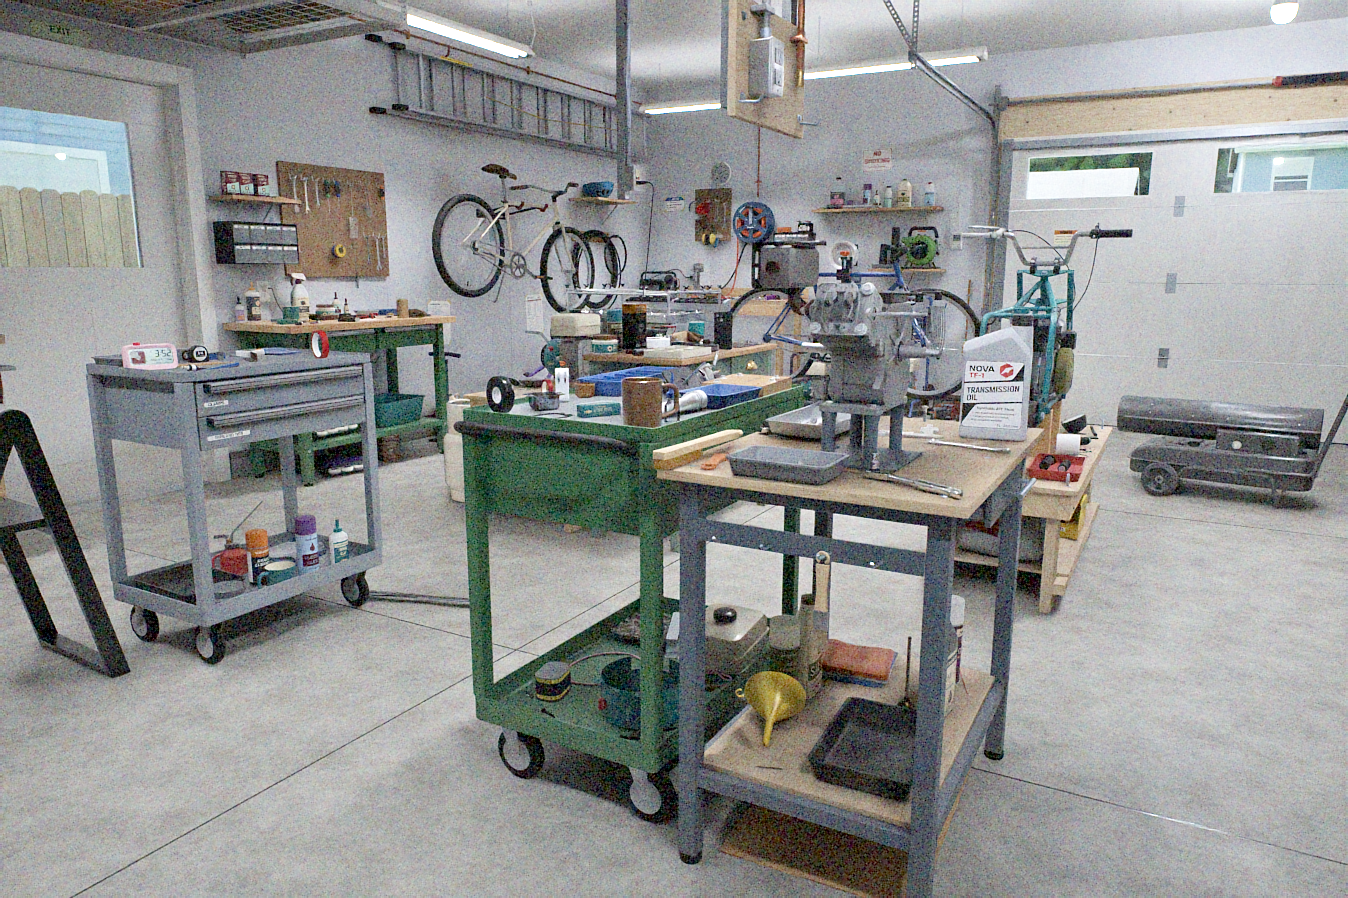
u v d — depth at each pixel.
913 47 4.787
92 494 4.498
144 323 4.636
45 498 2.395
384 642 2.853
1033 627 2.992
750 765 1.758
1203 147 6.272
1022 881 1.749
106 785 2.061
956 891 1.720
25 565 2.754
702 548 1.684
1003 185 6.934
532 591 3.308
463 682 2.580
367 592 3.123
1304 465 4.387
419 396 5.697
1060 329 3.410
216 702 2.456
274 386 2.699
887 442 1.896
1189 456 4.674
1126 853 1.834
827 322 1.520
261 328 4.739
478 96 6.446
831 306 1.506
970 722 1.928
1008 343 1.877
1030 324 1.871
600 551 3.779
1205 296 6.413
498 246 6.163
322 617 3.055
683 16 5.862
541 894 1.707
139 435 2.636
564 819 1.940
